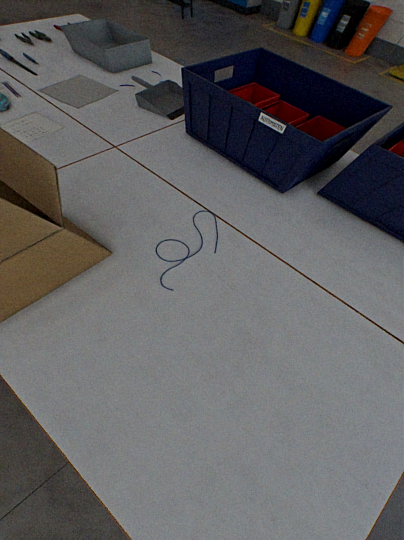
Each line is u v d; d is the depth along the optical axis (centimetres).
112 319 44.4
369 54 306.4
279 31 321.7
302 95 62.0
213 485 34.2
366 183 51.6
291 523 33.0
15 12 284.4
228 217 58.4
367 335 46.8
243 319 46.4
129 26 291.1
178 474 34.5
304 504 34.0
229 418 38.3
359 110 55.4
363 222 61.2
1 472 90.0
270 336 45.2
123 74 86.8
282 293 49.7
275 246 55.3
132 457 35.0
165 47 271.6
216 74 250.9
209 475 34.7
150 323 44.6
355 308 49.4
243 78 65.3
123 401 38.3
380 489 35.5
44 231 29.9
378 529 90.8
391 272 54.4
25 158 26.7
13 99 74.2
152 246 52.7
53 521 85.0
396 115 239.9
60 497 88.1
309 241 56.8
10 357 40.0
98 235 52.9
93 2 318.6
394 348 46.0
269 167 58.3
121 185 60.6
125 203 57.9
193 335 44.1
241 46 289.2
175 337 43.7
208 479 34.5
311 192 64.9
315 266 53.6
